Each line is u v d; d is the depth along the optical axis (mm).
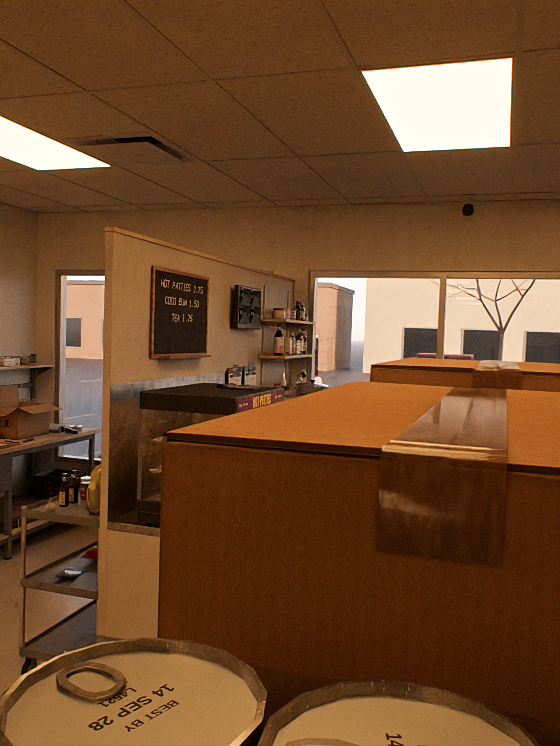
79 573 3468
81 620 3731
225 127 3459
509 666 257
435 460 275
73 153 4055
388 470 269
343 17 2225
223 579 293
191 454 296
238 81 2826
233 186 4850
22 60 2681
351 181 4572
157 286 3355
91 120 3420
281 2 2135
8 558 5087
